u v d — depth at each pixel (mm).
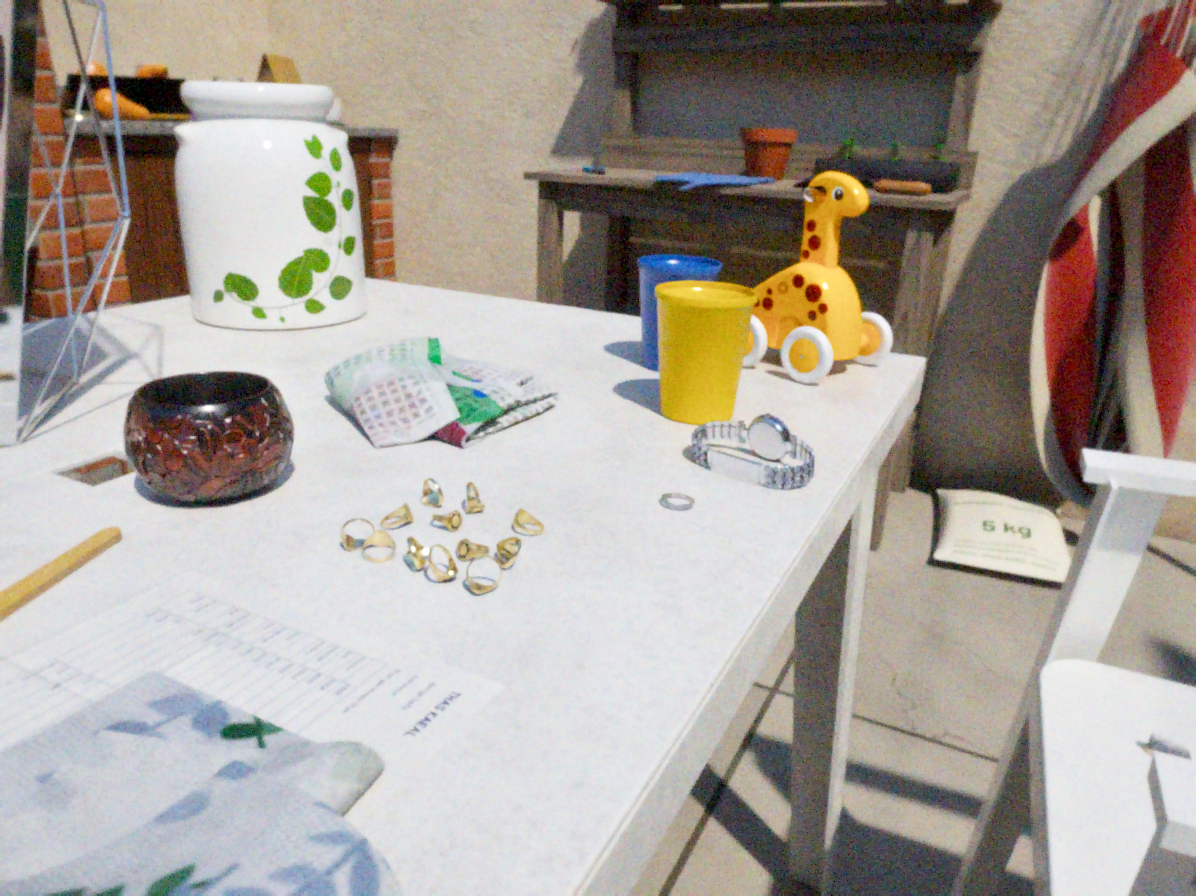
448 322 928
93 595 386
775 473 526
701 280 734
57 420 597
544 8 2494
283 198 820
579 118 2546
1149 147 1849
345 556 429
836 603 960
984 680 1559
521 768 293
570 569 425
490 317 959
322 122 865
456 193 2819
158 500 482
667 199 2007
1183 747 693
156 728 301
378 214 2875
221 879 225
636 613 389
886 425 680
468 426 574
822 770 1047
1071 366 2025
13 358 535
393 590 400
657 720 320
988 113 2066
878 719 1444
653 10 2354
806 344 739
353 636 363
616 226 2509
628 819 283
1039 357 2020
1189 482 736
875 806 1256
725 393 632
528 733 310
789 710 1457
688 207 1990
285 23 2929
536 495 508
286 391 678
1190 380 1845
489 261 2840
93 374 701
